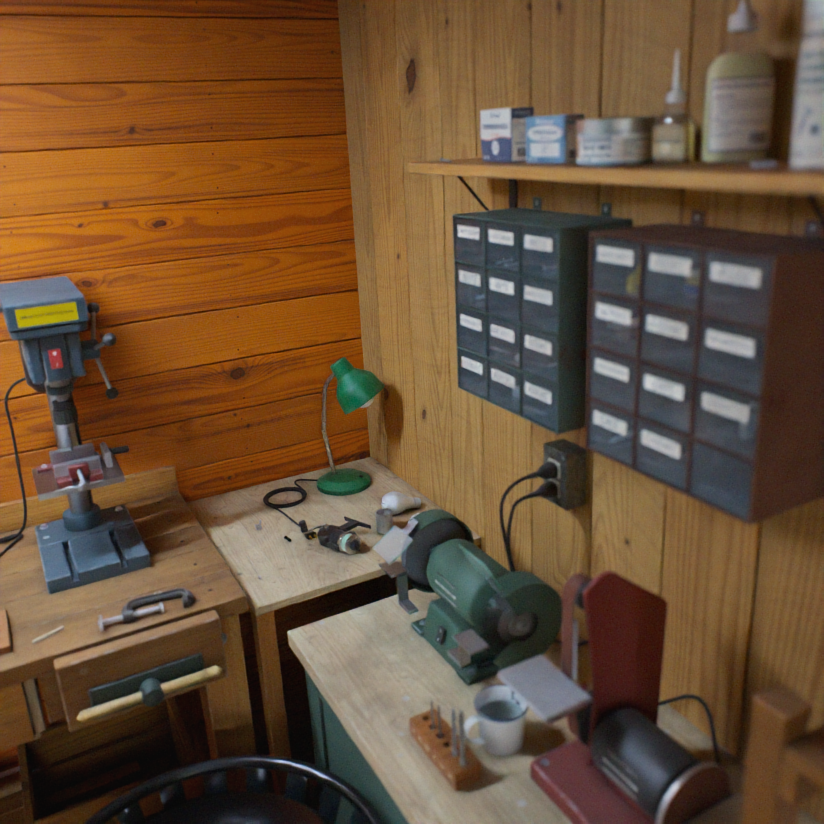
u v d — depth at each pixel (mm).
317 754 1767
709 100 1009
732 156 1015
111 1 1806
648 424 1163
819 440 1023
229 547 1932
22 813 1970
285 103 2046
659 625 1247
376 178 2042
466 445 1902
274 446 2282
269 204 2094
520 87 1464
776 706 769
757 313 993
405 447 2205
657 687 1286
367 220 2137
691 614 1340
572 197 1398
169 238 1998
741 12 978
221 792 1575
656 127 1060
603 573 1160
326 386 2154
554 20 1351
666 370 1152
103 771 2049
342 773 1650
